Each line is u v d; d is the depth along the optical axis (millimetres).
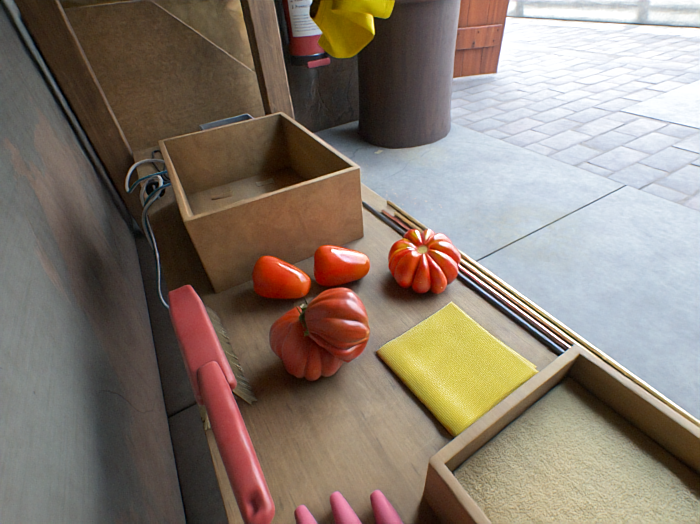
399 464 306
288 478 304
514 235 927
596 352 370
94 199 767
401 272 439
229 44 1078
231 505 292
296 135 663
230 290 493
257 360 400
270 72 992
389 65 1247
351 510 268
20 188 426
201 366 319
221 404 285
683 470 252
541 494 248
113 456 370
